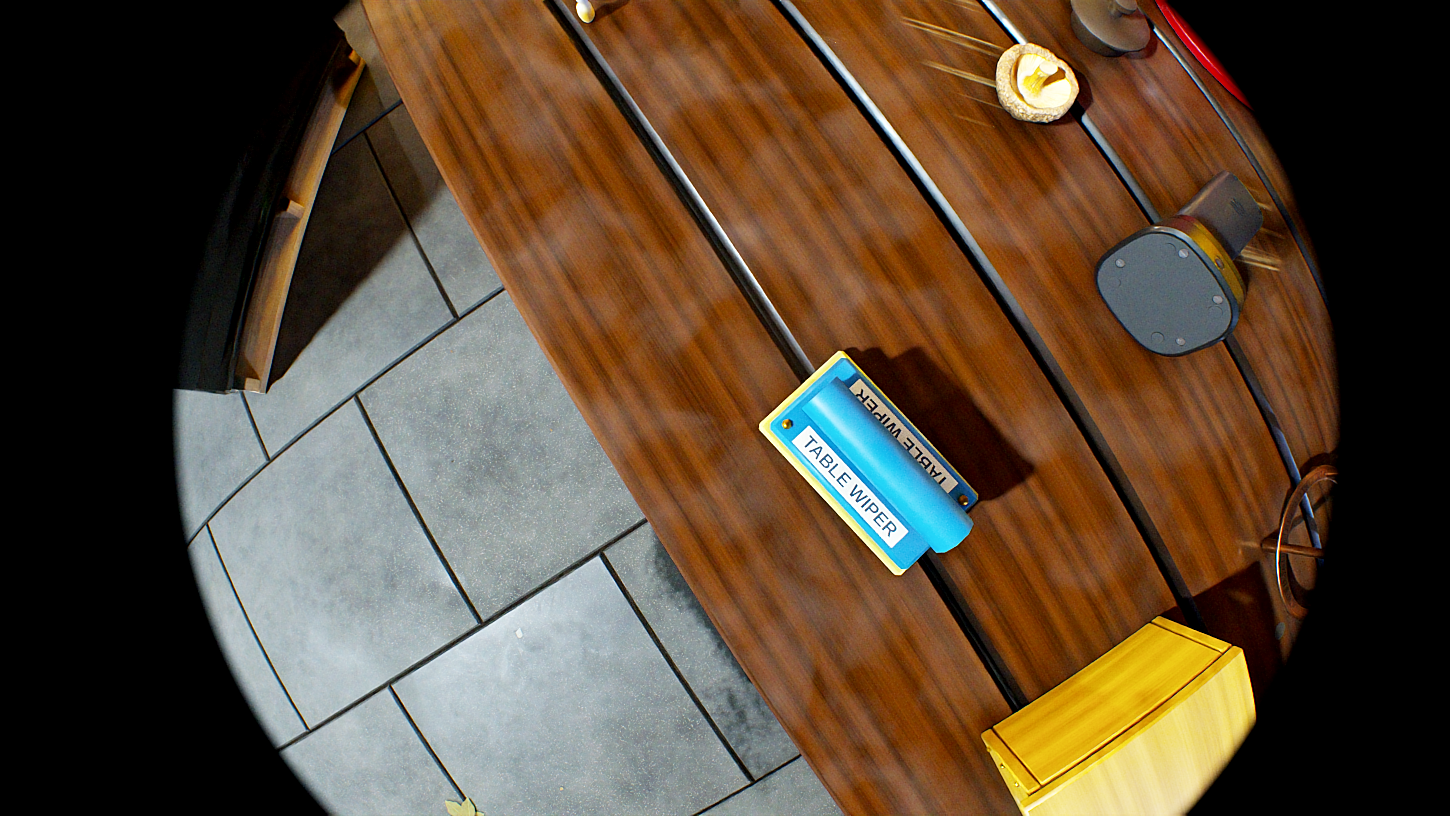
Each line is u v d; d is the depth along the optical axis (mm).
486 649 1033
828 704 292
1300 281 309
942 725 291
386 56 319
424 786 1011
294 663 1026
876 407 281
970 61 318
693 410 303
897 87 316
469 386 1068
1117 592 296
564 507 1052
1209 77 320
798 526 299
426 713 1022
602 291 307
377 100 1112
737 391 304
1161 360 305
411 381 1069
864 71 317
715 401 303
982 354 305
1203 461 301
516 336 1074
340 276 1084
